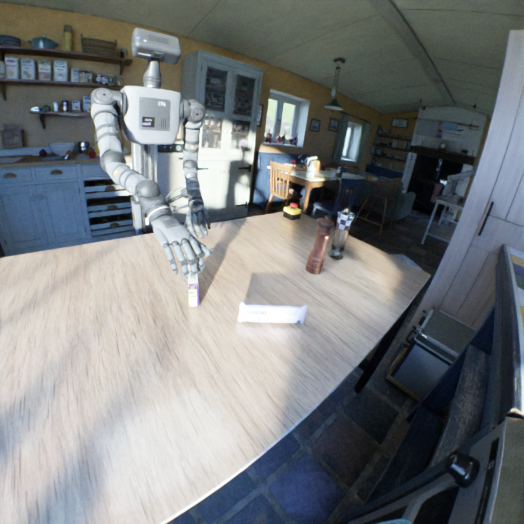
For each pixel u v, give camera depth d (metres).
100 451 0.224
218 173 2.833
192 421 0.293
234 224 1.043
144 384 0.334
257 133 3.562
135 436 0.255
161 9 1.807
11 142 1.617
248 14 1.972
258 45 2.632
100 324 0.429
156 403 0.308
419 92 3.836
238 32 2.318
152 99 0.787
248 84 2.653
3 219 1.493
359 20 1.946
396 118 5.664
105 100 0.692
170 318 0.486
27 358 0.311
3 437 0.191
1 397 0.237
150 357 0.385
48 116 1.832
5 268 0.505
